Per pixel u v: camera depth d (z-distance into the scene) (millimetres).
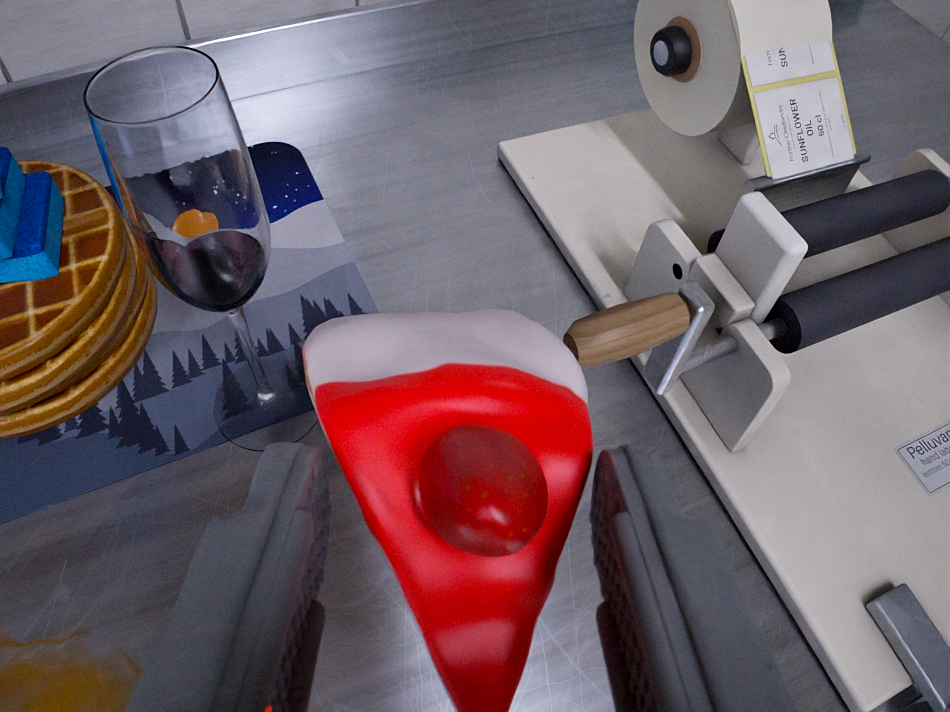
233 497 385
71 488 380
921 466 395
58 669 325
